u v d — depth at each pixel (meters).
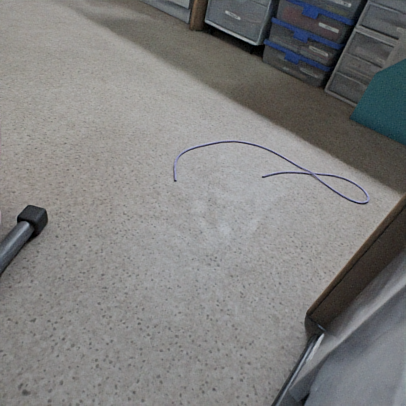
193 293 0.483
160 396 0.370
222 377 0.402
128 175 0.654
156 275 0.491
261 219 0.651
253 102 1.118
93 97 0.868
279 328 0.473
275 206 0.695
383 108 1.148
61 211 0.541
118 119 0.812
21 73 0.873
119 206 0.582
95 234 0.522
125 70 1.060
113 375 0.374
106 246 0.509
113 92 0.919
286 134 0.985
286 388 0.390
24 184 0.567
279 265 0.568
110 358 0.387
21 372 0.355
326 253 0.621
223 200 0.667
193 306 0.466
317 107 1.238
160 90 1.007
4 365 0.356
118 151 0.709
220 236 0.586
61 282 0.445
